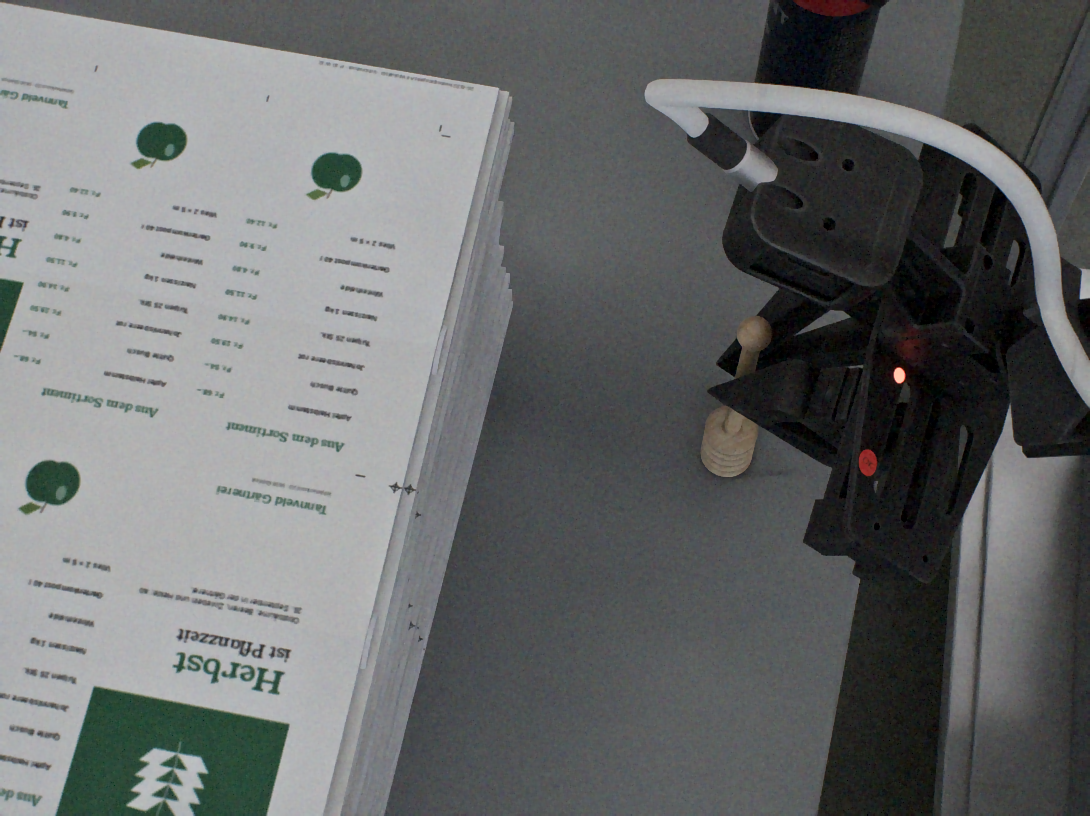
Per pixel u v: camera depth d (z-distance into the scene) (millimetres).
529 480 813
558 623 788
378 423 649
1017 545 1520
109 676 614
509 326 841
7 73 702
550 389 829
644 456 817
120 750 605
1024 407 619
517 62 894
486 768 765
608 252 855
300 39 897
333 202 682
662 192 867
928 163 701
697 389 830
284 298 667
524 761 766
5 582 626
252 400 652
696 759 767
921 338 638
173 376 655
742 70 893
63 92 699
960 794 1453
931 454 666
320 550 632
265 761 604
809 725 773
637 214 863
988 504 1538
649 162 874
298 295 668
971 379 654
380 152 690
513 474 814
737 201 613
